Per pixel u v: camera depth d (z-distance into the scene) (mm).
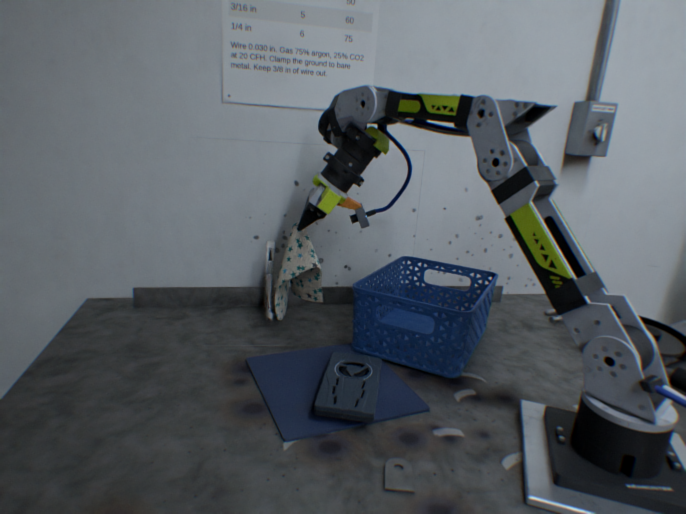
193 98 909
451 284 1143
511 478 537
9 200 896
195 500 476
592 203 1157
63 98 865
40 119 867
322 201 720
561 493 504
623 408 511
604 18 1027
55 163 893
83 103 874
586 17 1018
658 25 1057
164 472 510
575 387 744
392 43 953
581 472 516
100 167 911
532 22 998
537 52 1019
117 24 848
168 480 499
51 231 927
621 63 1065
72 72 856
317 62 932
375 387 648
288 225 1019
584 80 1059
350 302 1020
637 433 497
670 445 573
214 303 959
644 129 1126
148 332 828
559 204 1139
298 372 722
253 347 800
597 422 522
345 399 614
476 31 980
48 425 572
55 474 497
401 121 709
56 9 824
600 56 1027
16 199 898
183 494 482
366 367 697
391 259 1091
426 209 1073
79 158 899
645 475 510
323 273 1067
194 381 687
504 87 1027
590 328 528
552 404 692
